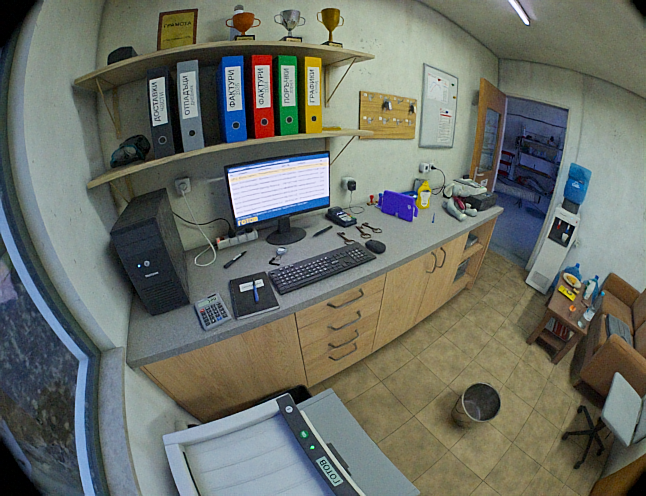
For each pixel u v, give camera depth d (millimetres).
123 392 370
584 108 1133
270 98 722
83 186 472
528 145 5857
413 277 1240
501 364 1349
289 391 1004
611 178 1122
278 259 1013
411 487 385
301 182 1075
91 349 395
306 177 1077
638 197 851
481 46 1499
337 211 1344
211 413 872
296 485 301
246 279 870
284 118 787
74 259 380
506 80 1787
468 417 921
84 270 425
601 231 1362
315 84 777
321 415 614
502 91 1900
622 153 909
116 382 379
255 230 1163
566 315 1146
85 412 247
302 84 771
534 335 1390
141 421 398
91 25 240
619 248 1169
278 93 733
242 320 710
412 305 1409
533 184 5898
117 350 467
